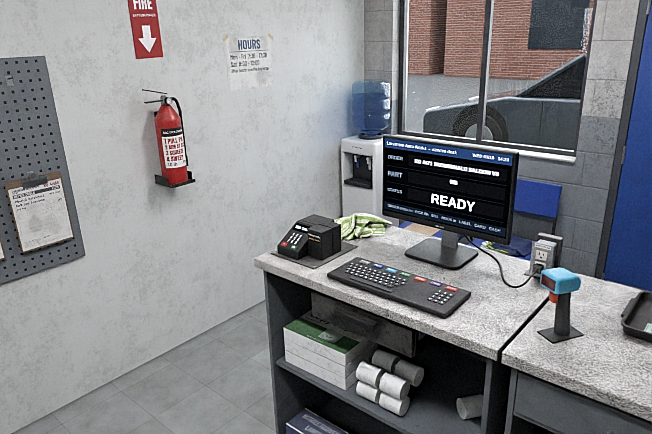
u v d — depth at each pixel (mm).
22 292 2358
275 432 2408
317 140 3656
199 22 2759
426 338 1628
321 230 1869
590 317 1486
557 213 3136
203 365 2903
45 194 2302
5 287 2299
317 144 3665
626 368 1266
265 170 3338
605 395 1195
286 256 1929
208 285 3176
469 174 1724
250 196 3287
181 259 2984
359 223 2109
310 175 3676
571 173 3124
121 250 2687
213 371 2850
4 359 2358
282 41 3224
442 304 1535
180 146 2654
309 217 2034
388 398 1778
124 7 2442
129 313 2799
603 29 2808
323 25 3467
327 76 3599
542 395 1324
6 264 2264
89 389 2712
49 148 2300
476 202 1736
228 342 3109
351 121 3900
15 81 2146
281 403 2179
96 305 2645
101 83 2434
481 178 1700
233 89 3012
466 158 1715
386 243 2026
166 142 2613
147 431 2438
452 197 1790
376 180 3680
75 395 2659
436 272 1780
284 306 2066
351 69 3777
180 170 2683
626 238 3024
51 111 2275
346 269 1774
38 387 2504
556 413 1312
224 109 2997
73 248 2474
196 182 2954
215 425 2462
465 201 1761
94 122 2447
